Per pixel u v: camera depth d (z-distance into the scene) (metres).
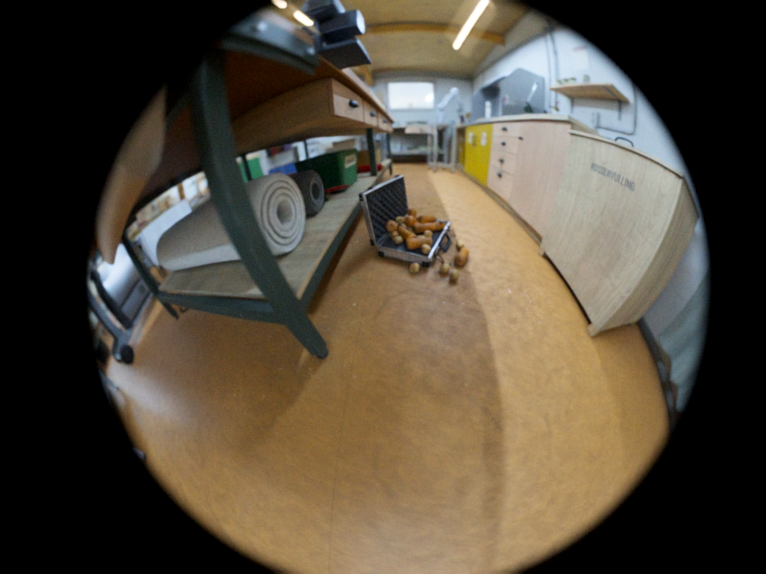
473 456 0.340
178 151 0.244
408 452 0.369
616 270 0.392
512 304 0.712
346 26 0.102
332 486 0.284
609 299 0.433
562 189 0.657
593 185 0.435
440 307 0.728
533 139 0.794
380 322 0.691
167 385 0.357
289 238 0.558
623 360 0.392
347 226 0.806
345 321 0.699
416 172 2.743
